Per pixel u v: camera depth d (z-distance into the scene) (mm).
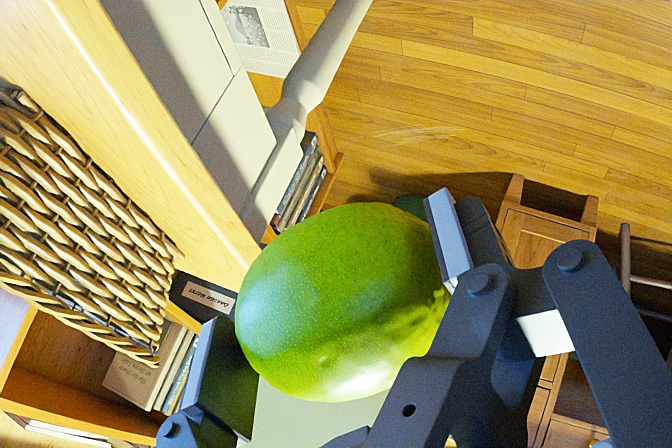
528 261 1365
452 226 124
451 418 83
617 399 68
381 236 139
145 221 412
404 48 1213
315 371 137
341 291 132
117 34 234
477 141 1426
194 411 137
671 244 1441
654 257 1546
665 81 947
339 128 1645
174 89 356
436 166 1623
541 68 1088
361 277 133
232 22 1196
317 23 1245
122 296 391
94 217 357
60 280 322
